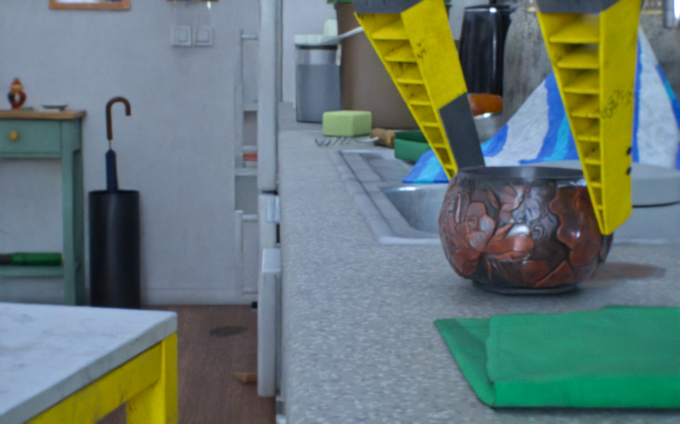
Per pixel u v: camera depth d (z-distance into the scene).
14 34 5.111
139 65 5.151
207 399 3.820
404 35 0.661
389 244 0.814
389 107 2.090
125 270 5.031
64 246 4.918
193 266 5.260
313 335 0.547
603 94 0.581
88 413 0.894
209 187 5.224
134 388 0.978
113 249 5.005
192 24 5.141
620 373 0.433
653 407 0.430
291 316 0.596
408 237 0.822
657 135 1.306
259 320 3.471
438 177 1.240
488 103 2.176
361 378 0.475
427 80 0.667
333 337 0.544
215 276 5.270
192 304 5.270
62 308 1.074
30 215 5.201
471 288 0.662
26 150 4.867
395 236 0.826
